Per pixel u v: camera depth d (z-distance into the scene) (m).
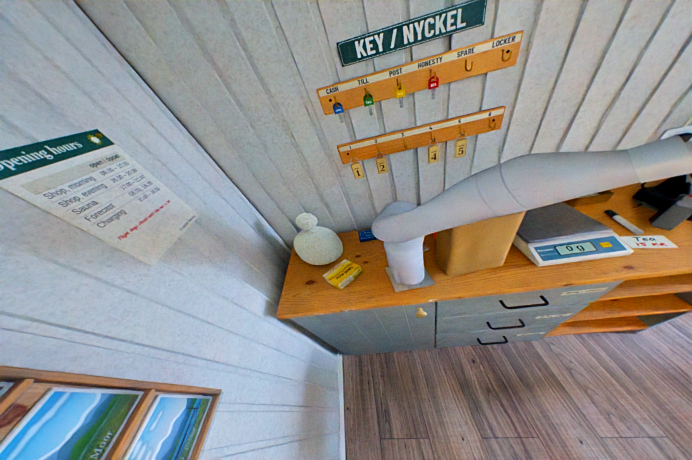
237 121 0.603
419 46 0.490
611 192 0.719
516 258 0.649
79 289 0.317
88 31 0.441
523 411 0.958
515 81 0.552
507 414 0.962
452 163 0.723
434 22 0.455
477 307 0.718
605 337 1.098
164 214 0.474
